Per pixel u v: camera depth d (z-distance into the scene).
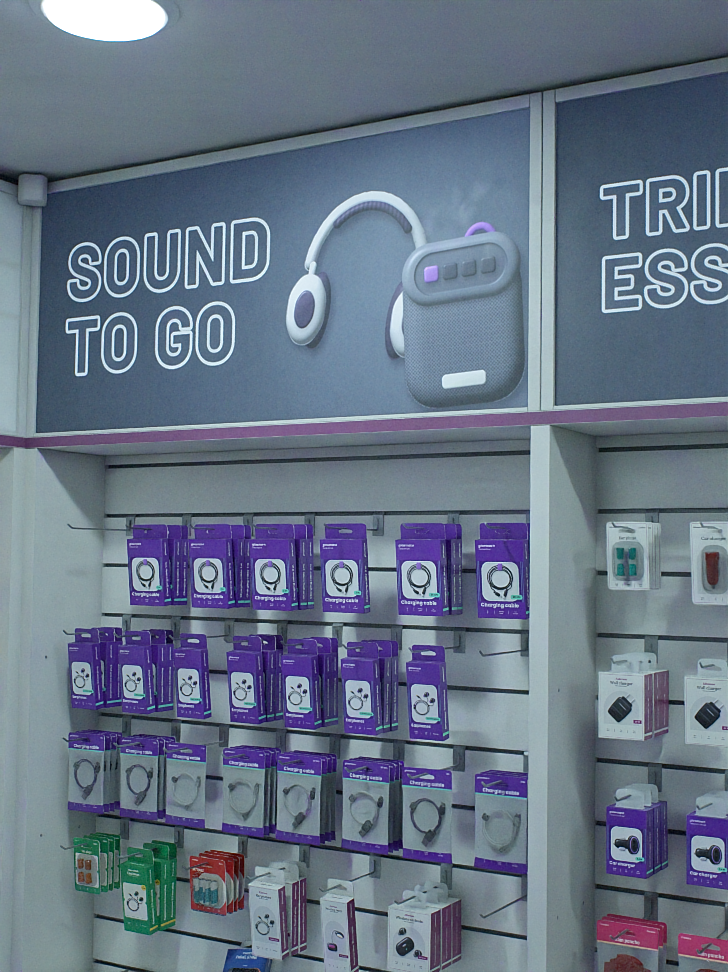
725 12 2.030
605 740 2.447
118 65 2.282
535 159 2.342
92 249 2.881
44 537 2.939
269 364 2.622
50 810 2.940
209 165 2.728
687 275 2.196
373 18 2.071
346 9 2.039
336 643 2.694
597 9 2.026
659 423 2.256
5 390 2.902
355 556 2.578
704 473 2.380
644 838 2.246
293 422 2.575
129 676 2.854
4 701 2.883
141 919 2.804
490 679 2.573
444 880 2.592
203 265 2.721
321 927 2.737
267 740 2.832
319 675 2.650
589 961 2.414
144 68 2.294
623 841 2.265
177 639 2.743
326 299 2.561
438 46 2.179
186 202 2.754
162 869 2.832
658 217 2.227
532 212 2.339
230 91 2.400
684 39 2.136
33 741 2.899
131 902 2.815
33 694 2.902
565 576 2.348
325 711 2.643
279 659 2.755
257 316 2.643
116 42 2.181
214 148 2.732
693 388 2.180
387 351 2.484
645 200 2.241
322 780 2.626
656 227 2.228
